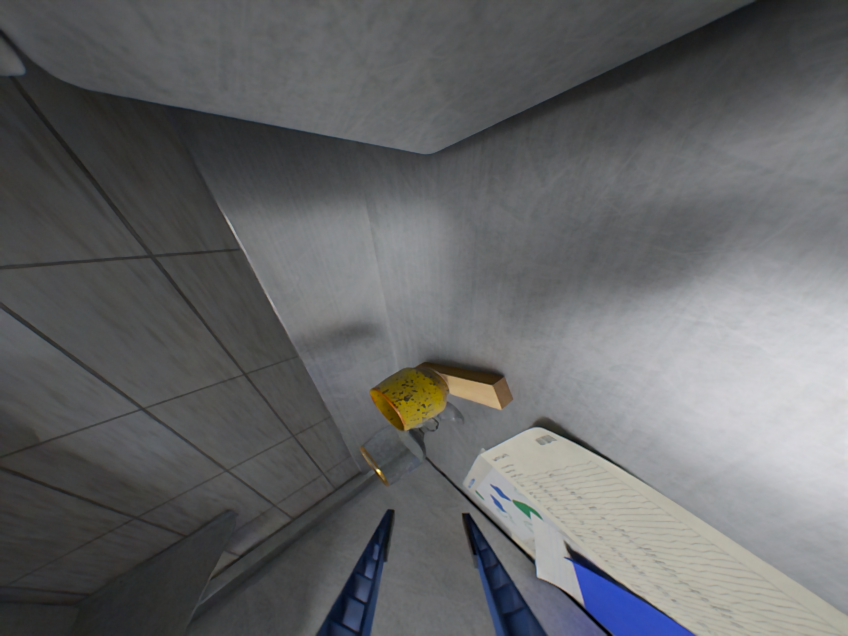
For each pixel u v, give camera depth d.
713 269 0.103
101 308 0.195
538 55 0.077
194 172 0.197
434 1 0.056
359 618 0.078
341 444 0.475
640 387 0.147
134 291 0.203
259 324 0.280
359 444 0.478
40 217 0.161
